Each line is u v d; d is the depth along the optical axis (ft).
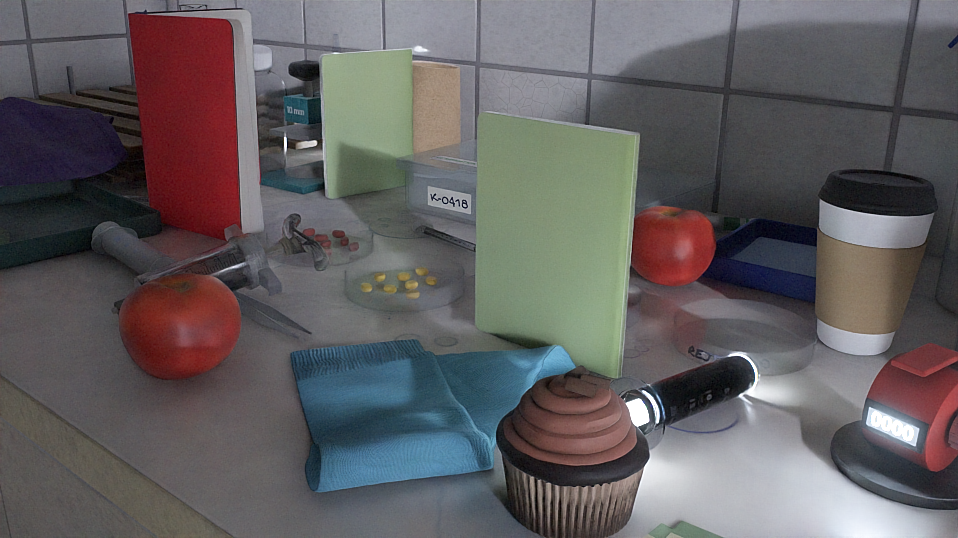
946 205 2.287
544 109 3.046
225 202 2.325
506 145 1.643
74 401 1.498
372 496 1.247
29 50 3.909
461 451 1.281
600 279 1.571
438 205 2.590
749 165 2.613
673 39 2.668
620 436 1.135
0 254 2.103
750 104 2.563
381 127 2.845
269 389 1.554
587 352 1.632
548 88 3.012
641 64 2.760
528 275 1.686
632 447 1.145
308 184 2.872
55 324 1.812
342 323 1.842
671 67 2.696
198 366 1.519
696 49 2.628
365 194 2.862
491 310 1.777
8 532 2.152
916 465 1.306
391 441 1.259
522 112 3.111
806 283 1.977
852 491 1.273
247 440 1.387
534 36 2.995
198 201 2.390
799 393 1.567
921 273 2.198
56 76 4.027
